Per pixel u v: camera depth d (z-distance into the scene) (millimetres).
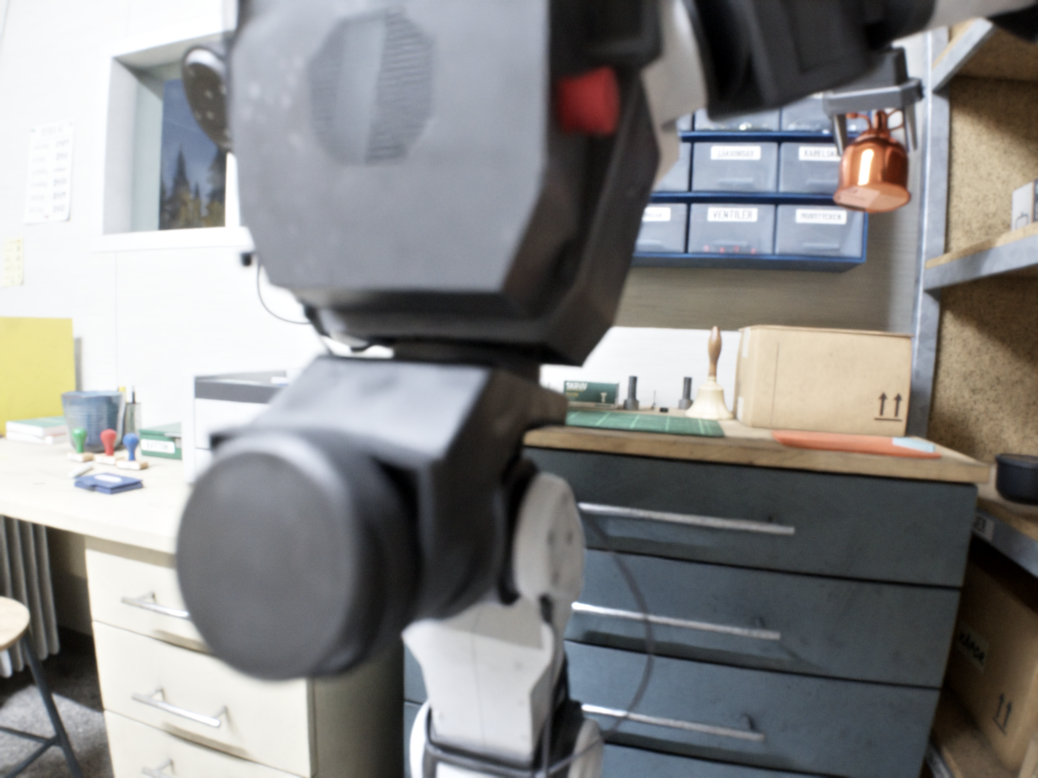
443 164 305
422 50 297
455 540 309
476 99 292
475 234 306
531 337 368
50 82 1601
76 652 1791
